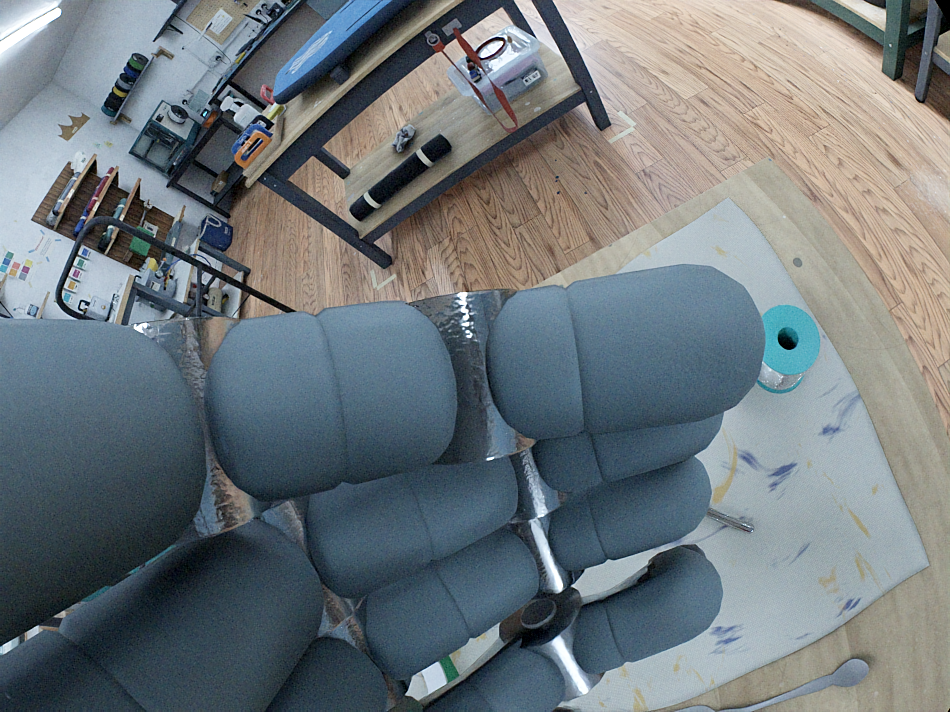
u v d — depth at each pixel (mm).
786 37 802
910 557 111
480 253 1617
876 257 582
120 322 1996
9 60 1558
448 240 1762
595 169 1351
